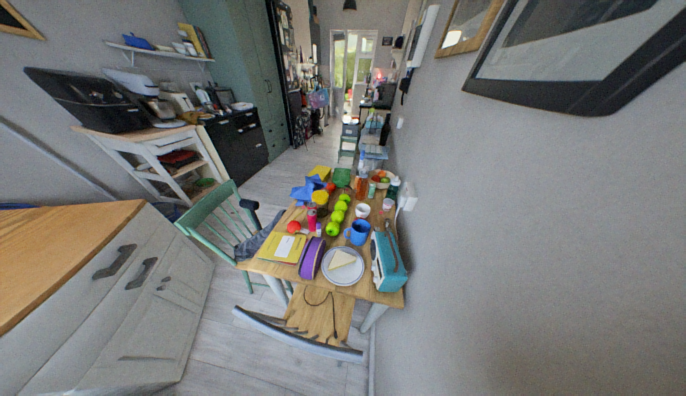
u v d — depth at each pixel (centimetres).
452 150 51.7
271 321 65.3
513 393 25.1
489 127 38.1
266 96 266.9
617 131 20.5
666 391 16.3
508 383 25.7
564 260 21.5
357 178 109.3
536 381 22.8
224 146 204.5
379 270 61.1
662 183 17.5
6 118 129.1
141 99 154.1
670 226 16.7
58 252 70.9
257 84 244.3
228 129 206.3
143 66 176.0
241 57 213.3
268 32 252.4
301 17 379.3
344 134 299.6
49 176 141.6
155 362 87.6
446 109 62.5
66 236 76.5
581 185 21.6
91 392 69.6
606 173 20.2
